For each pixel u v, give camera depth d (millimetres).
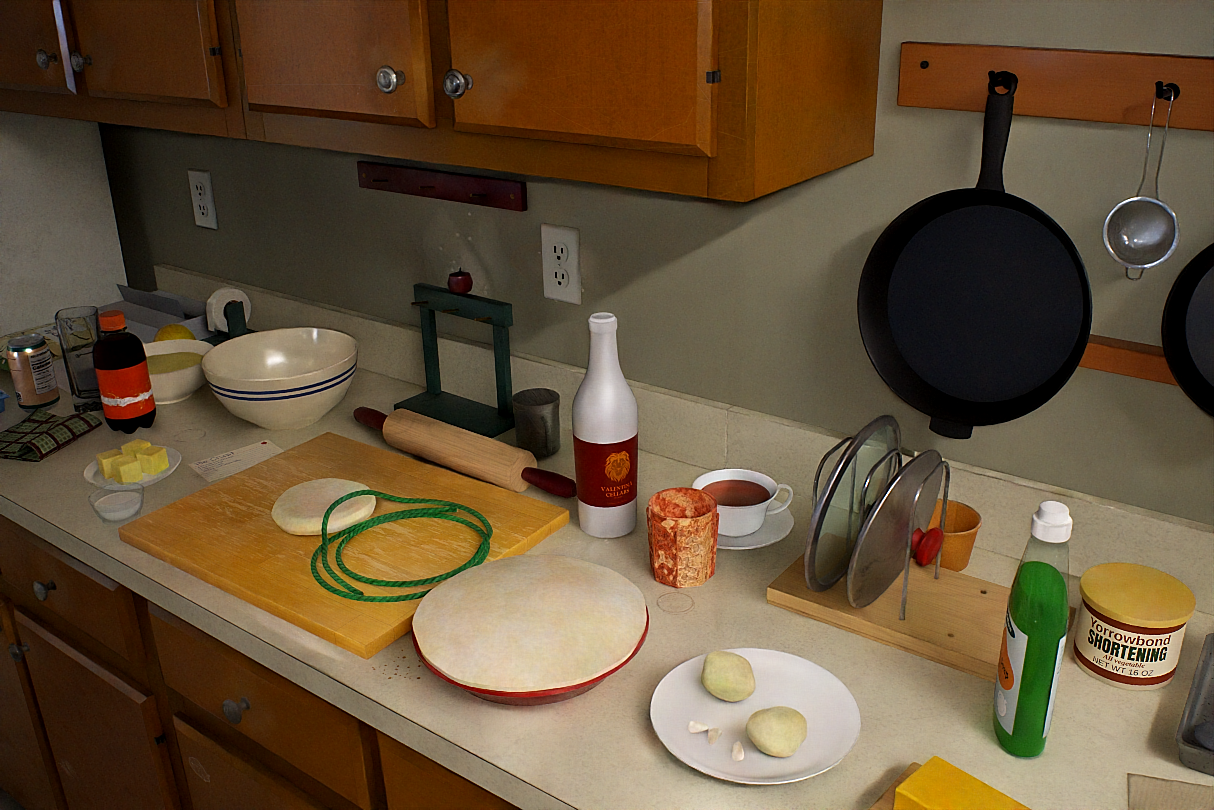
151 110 1605
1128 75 1074
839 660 1138
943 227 1235
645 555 1344
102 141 2284
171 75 1514
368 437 1685
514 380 1734
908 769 967
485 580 1176
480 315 1663
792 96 1089
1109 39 1090
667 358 1564
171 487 1539
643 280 1545
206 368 1703
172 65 1505
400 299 1869
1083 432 1237
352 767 1201
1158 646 1054
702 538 1249
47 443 1631
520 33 1126
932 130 1230
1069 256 1160
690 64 1020
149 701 1507
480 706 1081
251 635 1206
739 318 1469
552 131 1143
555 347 1688
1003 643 1000
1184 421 1166
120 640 1476
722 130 1045
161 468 1572
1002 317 1213
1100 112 1101
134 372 1679
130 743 1580
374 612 1203
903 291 1276
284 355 1840
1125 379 1190
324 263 1963
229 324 2047
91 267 2215
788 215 1375
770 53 1036
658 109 1057
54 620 1659
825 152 1175
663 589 1272
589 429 1322
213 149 2055
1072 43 1112
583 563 1223
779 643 1169
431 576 1271
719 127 1046
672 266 1507
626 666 1137
